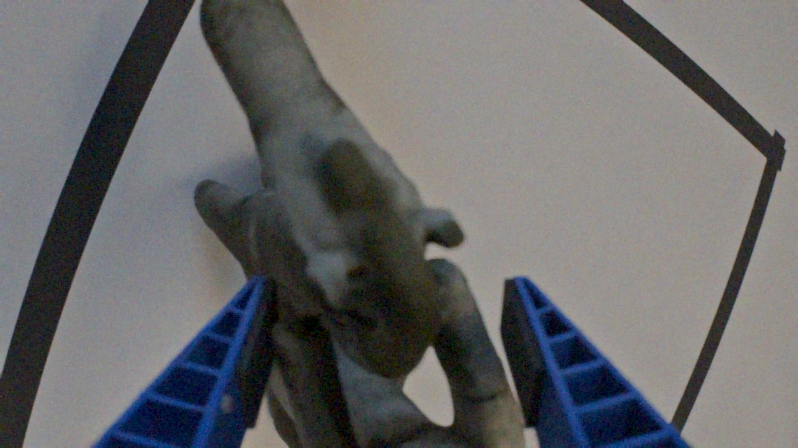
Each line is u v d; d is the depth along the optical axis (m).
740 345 0.394
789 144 0.391
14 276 0.221
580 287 0.328
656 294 0.352
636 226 0.338
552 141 0.308
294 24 0.111
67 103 0.221
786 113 0.386
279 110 0.101
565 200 0.316
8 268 0.220
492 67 0.290
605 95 0.318
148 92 0.233
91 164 0.228
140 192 0.238
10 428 0.225
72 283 0.231
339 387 0.116
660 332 0.358
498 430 0.124
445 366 0.126
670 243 0.351
